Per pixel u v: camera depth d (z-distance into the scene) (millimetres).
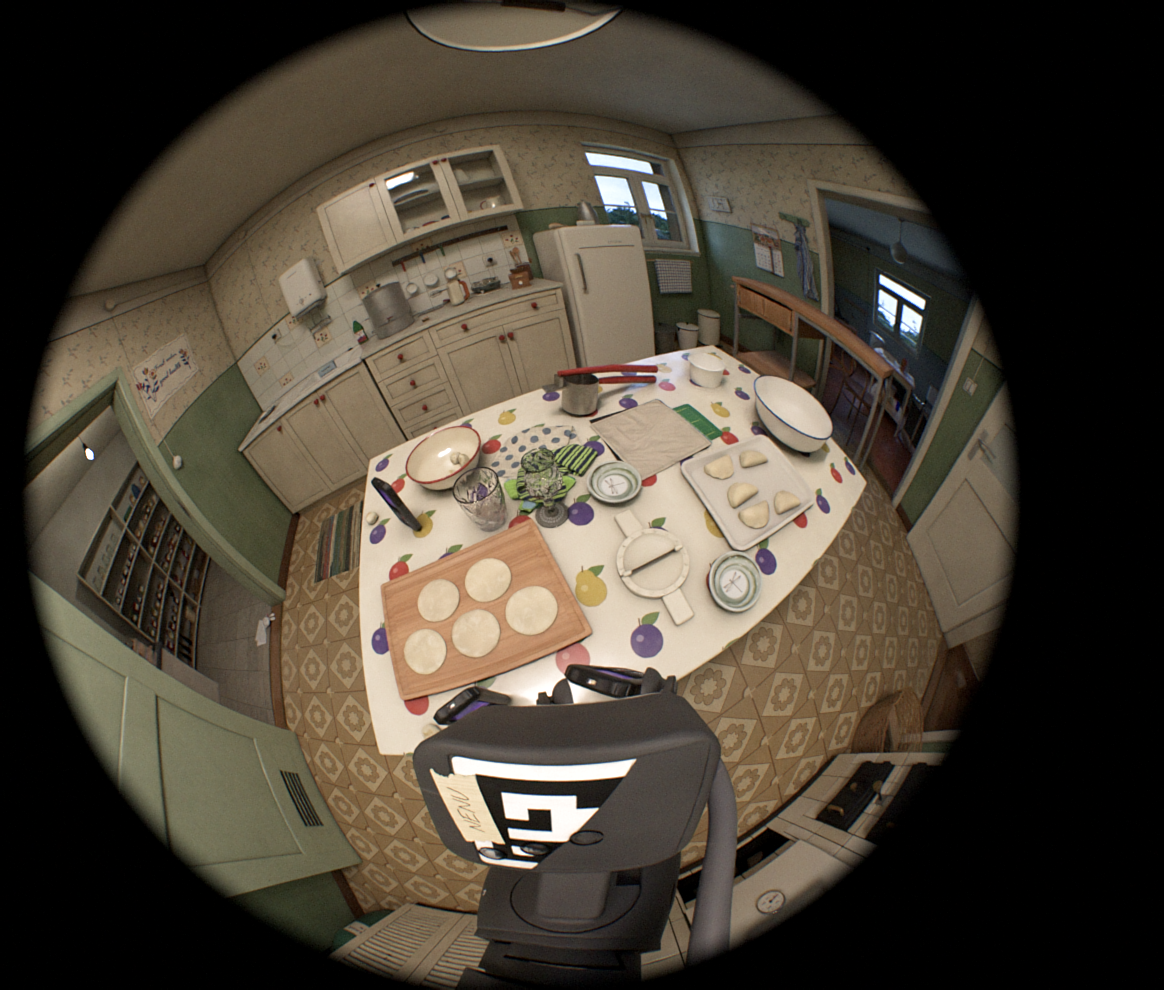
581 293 1495
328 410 1558
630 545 442
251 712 876
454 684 357
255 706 921
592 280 1441
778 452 461
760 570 332
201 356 838
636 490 487
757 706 618
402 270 1517
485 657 383
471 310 1439
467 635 409
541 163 1029
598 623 386
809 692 499
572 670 208
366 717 954
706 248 1685
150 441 412
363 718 950
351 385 1522
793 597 837
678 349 2344
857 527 802
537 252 1612
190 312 521
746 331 1941
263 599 1412
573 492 548
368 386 1562
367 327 1730
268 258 887
